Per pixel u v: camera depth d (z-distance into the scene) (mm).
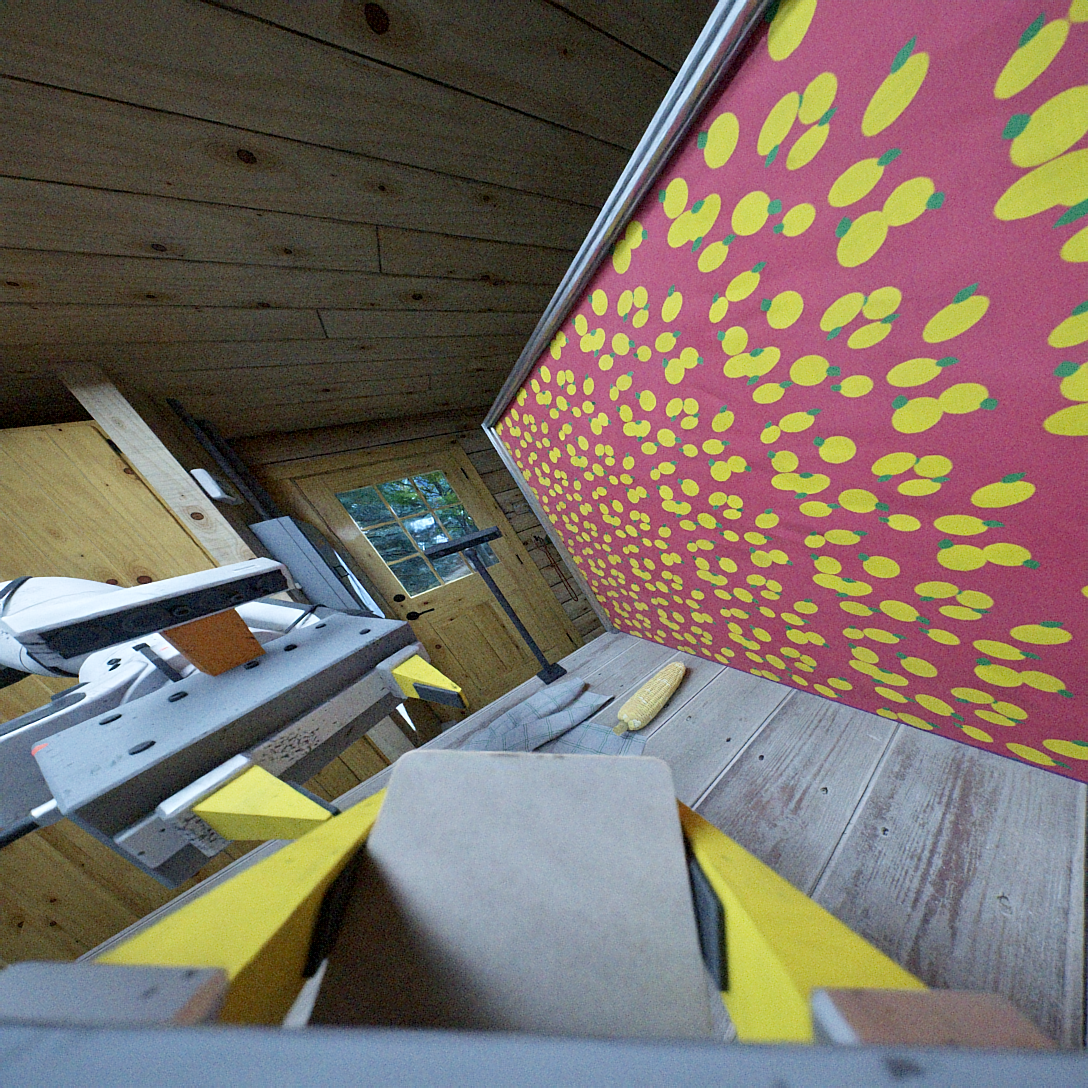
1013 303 172
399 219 721
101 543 816
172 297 724
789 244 222
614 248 313
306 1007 289
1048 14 131
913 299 195
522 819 60
